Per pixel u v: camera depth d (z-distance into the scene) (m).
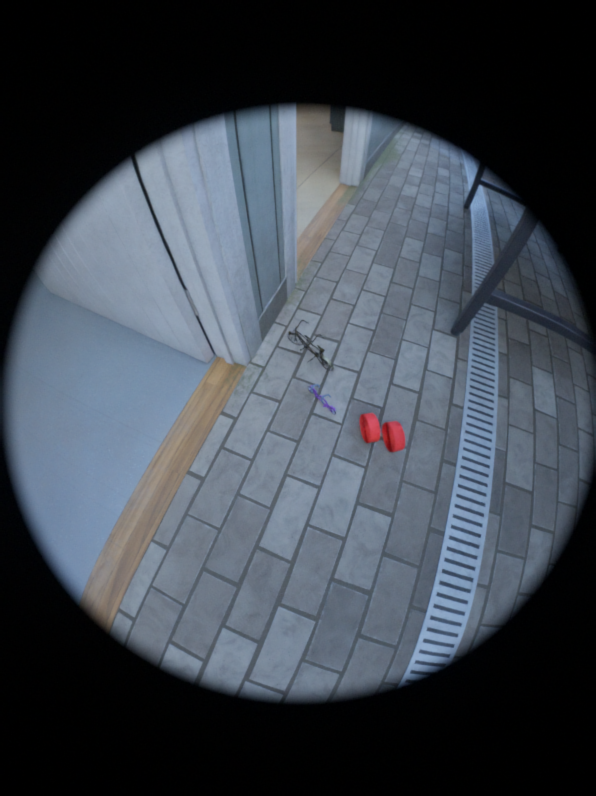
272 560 0.647
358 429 0.805
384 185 1.554
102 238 0.542
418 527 0.681
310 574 0.632
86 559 0.624
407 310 1.034
